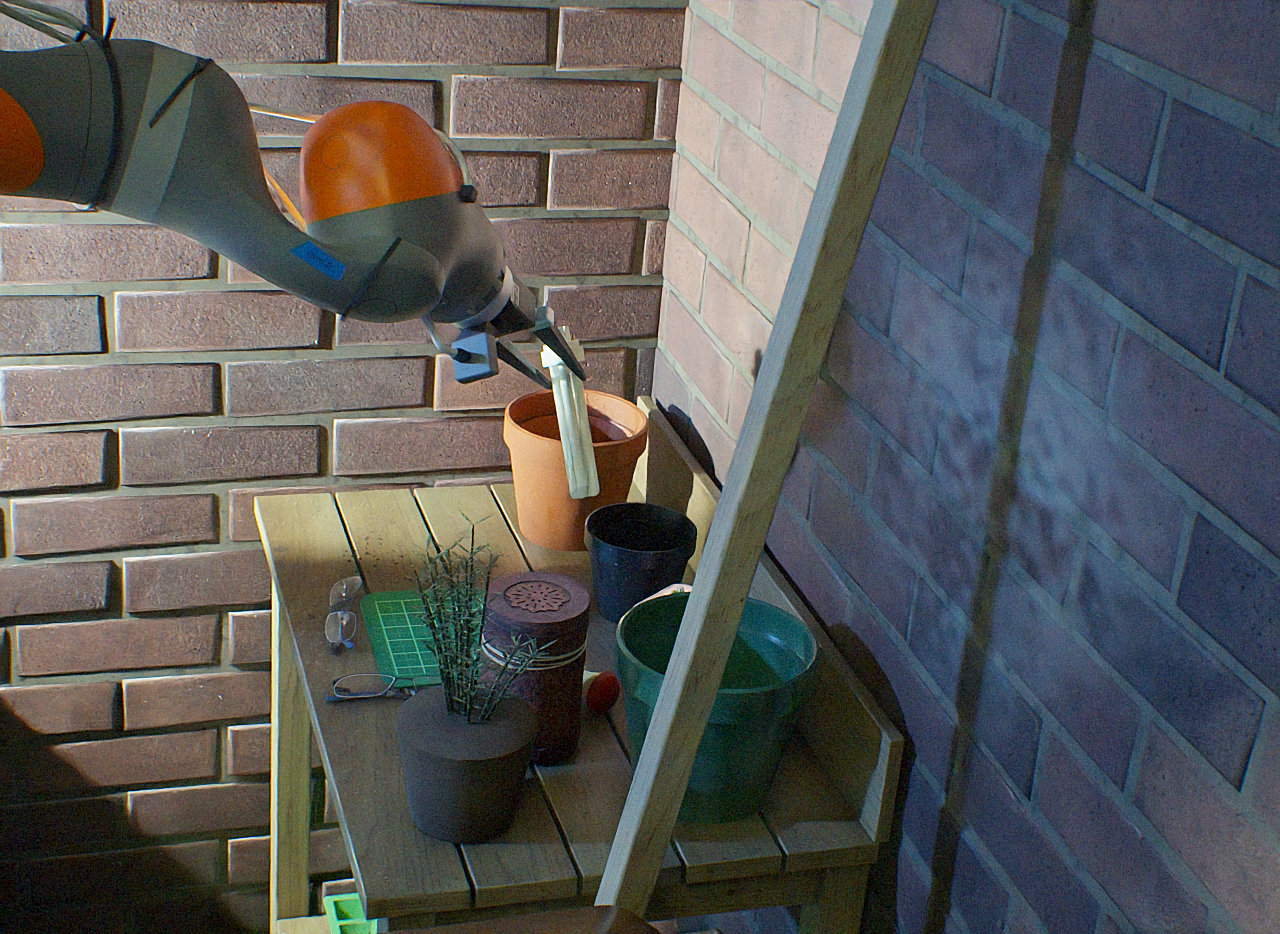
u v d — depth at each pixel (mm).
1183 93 1207
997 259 1439
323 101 2000
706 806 1647
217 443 2122
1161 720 1265
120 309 2029
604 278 2175
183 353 2071
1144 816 1289
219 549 2178
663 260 2185
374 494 2171
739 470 1396
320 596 1953
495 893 1559
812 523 1806
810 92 1768
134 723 2235
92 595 2154
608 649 1907
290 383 2119
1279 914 1151
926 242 1550
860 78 1297
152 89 1504
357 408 2154
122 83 1495
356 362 2131
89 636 2175
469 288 1671
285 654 2178
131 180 1516
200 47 1942
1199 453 1203
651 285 2195
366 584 1993
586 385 2221
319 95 1997
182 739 2263
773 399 1366
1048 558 1393
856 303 1685
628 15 2054
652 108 2108
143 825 2295
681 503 2095
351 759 1698
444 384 2169
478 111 2050
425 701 1611
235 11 1937
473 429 2204
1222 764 1196
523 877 1568
